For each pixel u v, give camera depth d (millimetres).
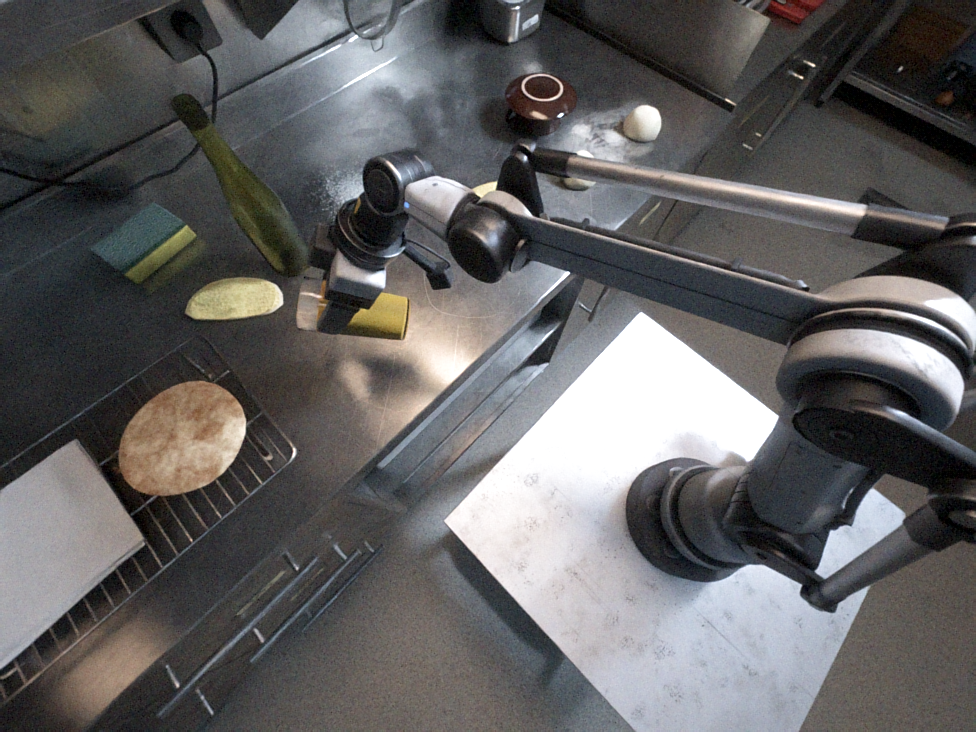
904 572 1360
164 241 683
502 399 1375
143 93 682
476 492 585
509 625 1265
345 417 605
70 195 679
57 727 453
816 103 2317
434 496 1412
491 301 695
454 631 1254
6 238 655
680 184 243
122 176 715
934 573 1361
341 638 1238
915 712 1207
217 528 540
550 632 519
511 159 297
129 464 530
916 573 1359
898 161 2167
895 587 1341
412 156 335
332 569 983
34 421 589
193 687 548
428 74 936
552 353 1358
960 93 2099
